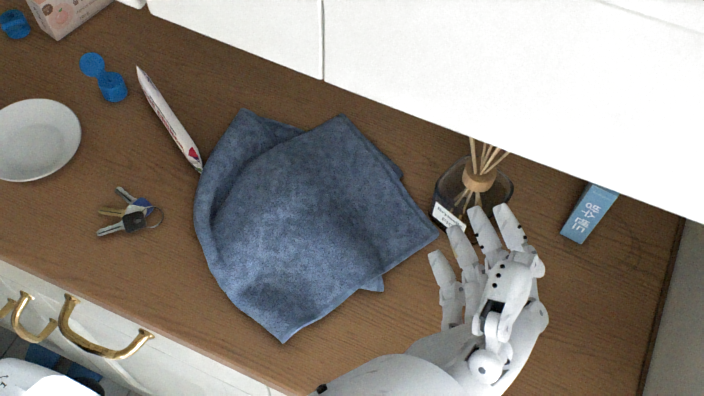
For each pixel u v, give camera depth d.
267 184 0.702
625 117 0.191
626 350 0.682
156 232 0.729
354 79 0.230
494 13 0.181
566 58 0.183
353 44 0.215
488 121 0.218
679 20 0.161
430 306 0.697
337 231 0.695
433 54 0.203
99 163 0.769
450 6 0.185
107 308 0.706
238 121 0.763
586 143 0.207
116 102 0.811
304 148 0.749
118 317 0.782
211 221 0.715
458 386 0.341
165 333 0.684
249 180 0.710
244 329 0.680
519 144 0.220
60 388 1.179
